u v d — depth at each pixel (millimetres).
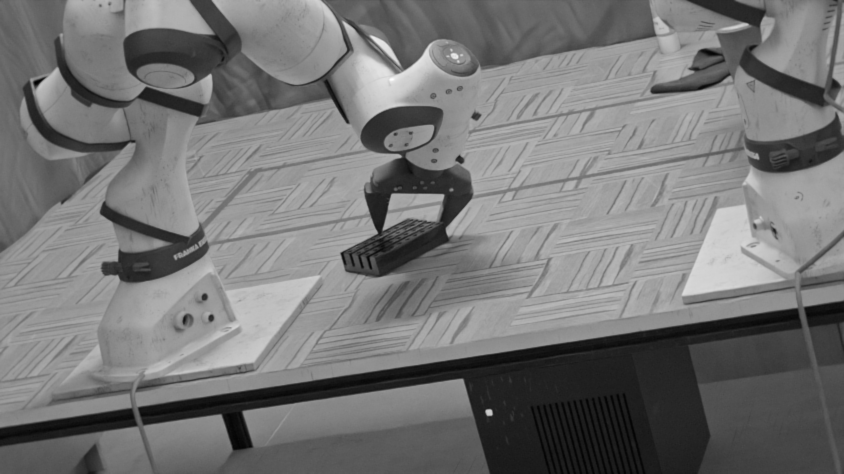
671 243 3052
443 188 3240
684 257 2990
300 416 5271
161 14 2740
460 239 3304
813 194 2794
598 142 3569
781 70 2794
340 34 2890
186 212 3117
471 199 3281
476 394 3704
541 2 4119
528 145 3654
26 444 4937
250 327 3147
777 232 2836
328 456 4393
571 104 3810
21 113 3056
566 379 3654
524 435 3708
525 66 4123
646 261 3013
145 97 3048
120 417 3104
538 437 3703
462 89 3059
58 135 3023
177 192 3102
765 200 2839
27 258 3814
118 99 2959
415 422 5056
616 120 3654
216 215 3753
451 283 3136
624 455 3676
